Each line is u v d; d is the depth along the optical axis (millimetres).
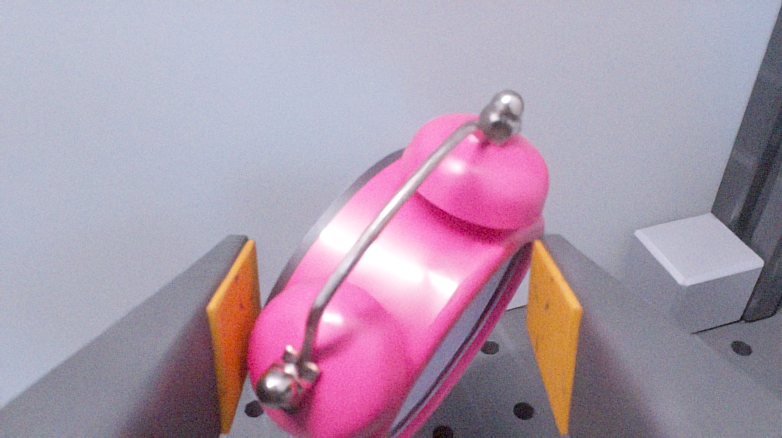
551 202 200
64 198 153
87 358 70
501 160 100
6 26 128
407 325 98
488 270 101
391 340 92
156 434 66
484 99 170
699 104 193
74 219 157
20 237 156
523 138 108
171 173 157
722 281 200
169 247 170
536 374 204
